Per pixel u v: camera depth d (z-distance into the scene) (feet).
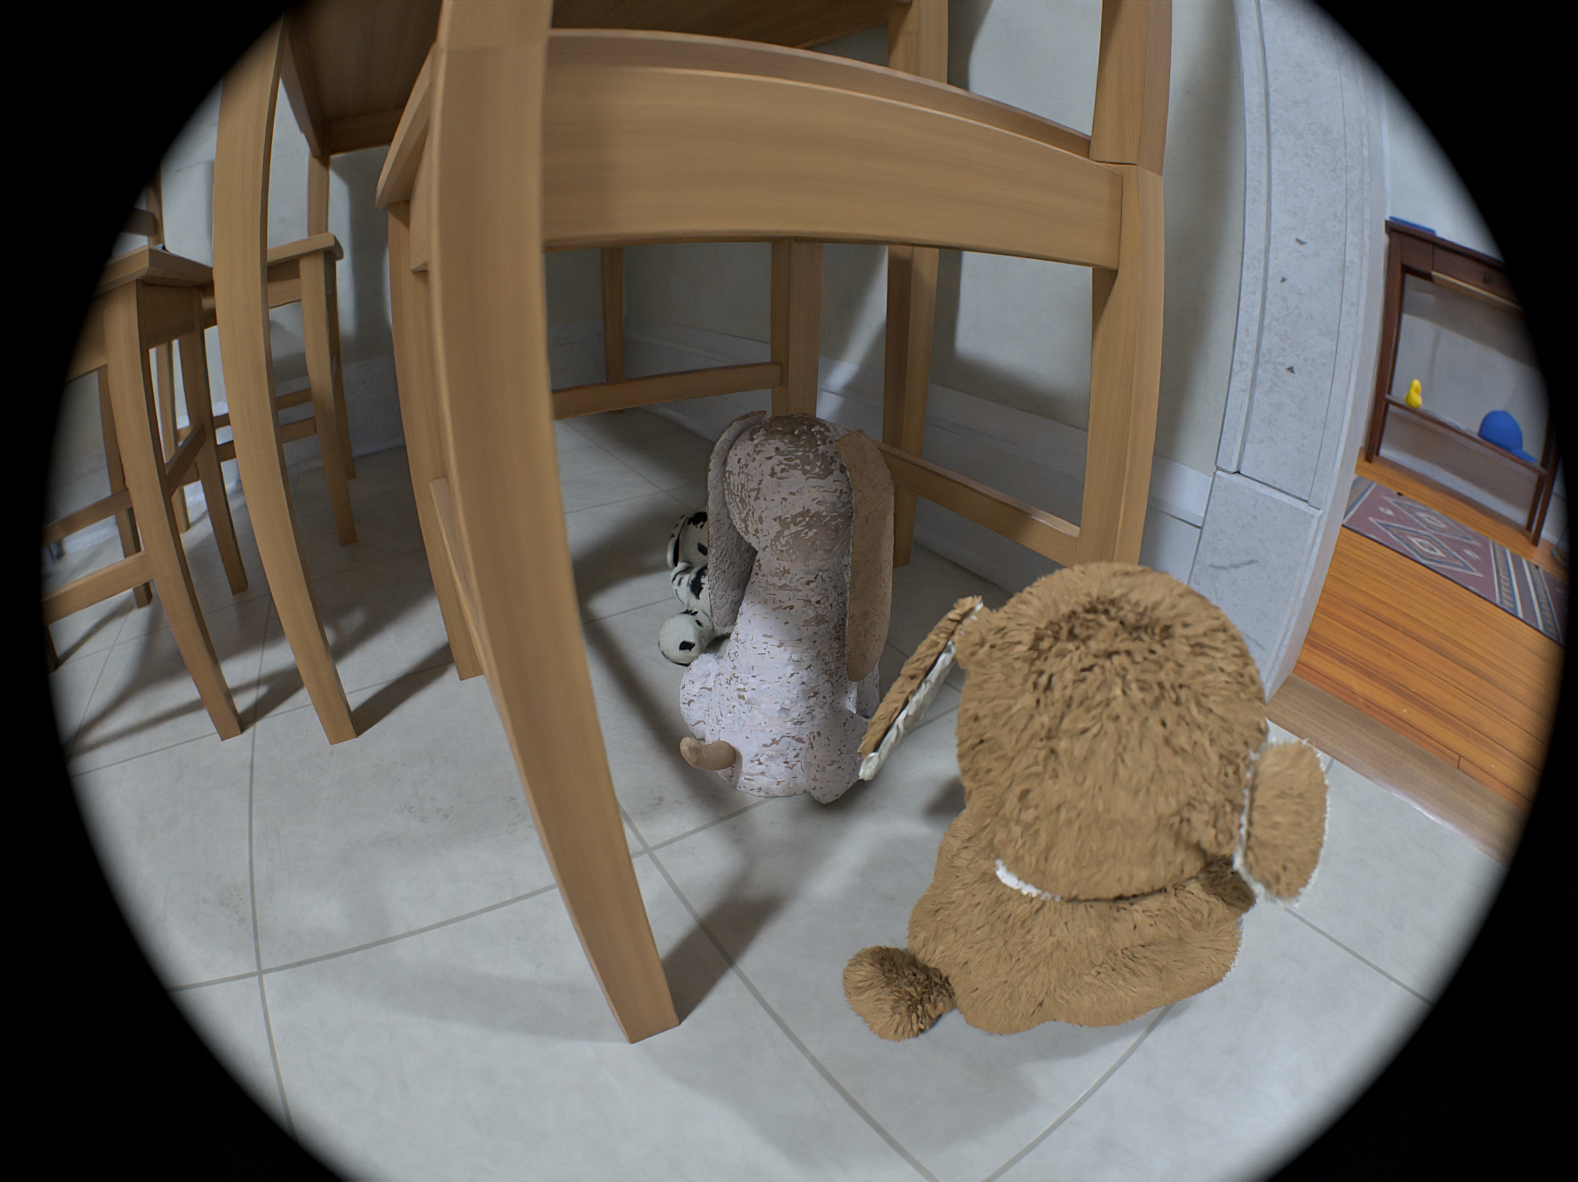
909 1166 0.766
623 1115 0.836
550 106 0.521
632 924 0.878
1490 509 4.351
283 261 2.063
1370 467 4.968
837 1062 0.966
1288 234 1.309
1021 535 1.526
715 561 1.604
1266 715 0.728
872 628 1.488
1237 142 1.356
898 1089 0.911
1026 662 0.831
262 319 1.103
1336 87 0.976
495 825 1.426
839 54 2.483
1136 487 1.235
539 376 0.593
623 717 1.827
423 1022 0.922
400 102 2.832
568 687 0.714
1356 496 3.959
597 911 0.835
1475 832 1.135
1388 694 1.836
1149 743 0.684
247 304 1.059
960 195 0.831
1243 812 0.625
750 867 1.386
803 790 1.582
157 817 1.144
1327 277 1.258
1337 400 1.339
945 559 2.763
